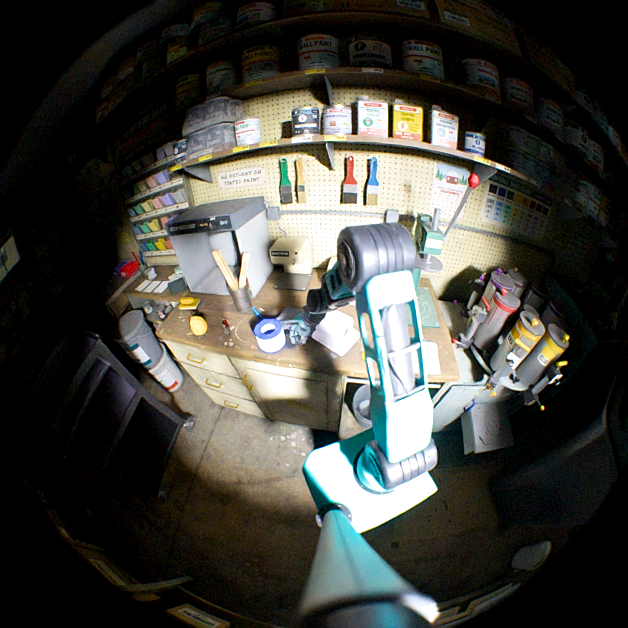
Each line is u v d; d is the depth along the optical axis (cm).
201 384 117.3
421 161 74.8
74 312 176.4
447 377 65.3
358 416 122.9
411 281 28.7
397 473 28.1
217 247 122.3
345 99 62.8
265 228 106.7
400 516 81.1
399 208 92.1
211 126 59.0
